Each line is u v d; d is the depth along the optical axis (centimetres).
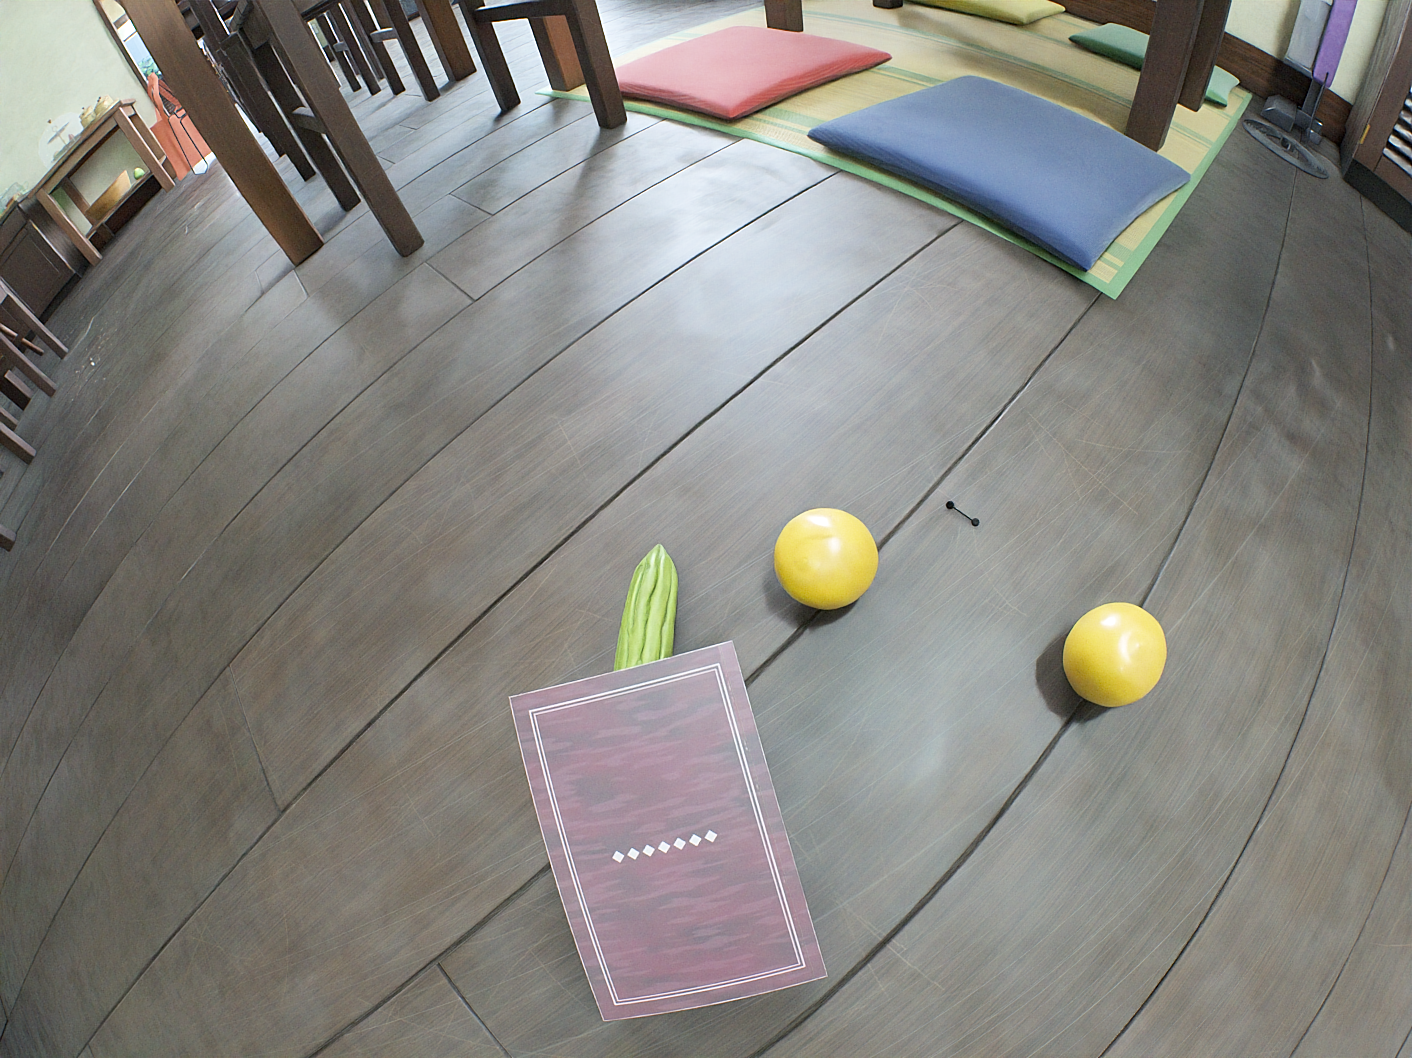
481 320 56.1
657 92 74.3
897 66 77.6
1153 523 35.7
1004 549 36.7
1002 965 25.1
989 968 25.2
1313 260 47.3
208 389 64.0
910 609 35.9
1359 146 48.4
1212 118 67.5
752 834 27.6
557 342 52.2
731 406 45.4
